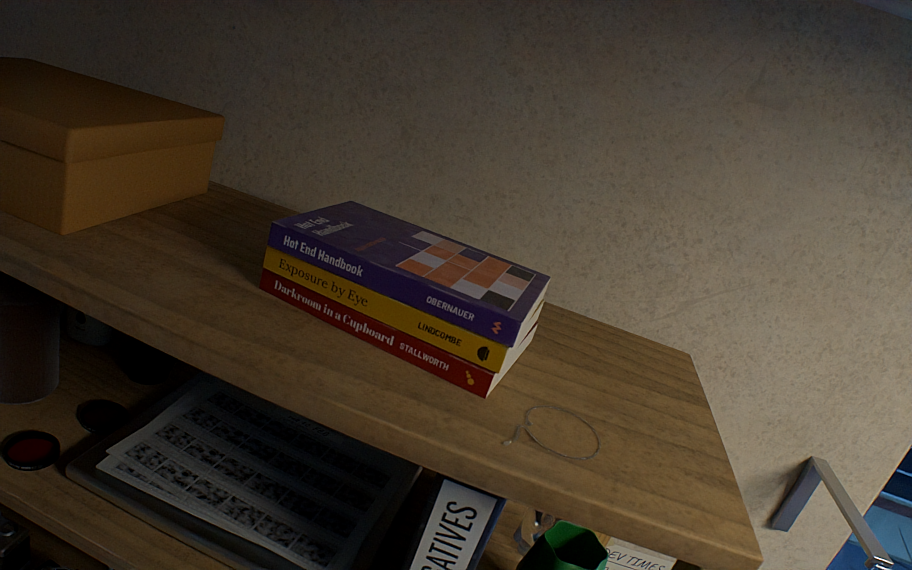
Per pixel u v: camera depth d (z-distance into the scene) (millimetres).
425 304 405
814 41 507
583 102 576
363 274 415
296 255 429
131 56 680
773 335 589
